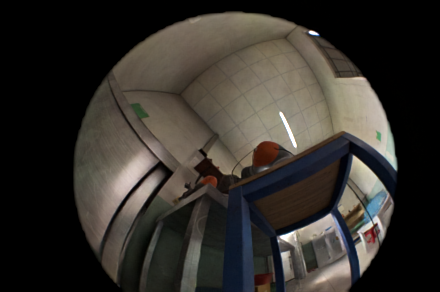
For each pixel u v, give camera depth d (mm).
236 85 1688
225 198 324
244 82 1633
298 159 185
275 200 266
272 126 2273
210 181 749
